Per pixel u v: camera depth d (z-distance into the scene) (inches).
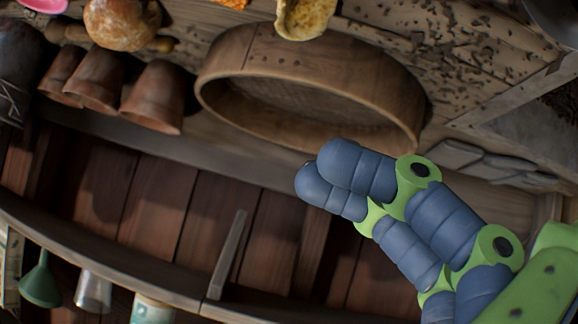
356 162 3.72
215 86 19.52
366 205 4.24
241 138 24.27
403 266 3.89
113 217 27.07
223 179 28.21
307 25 10.40
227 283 21.06
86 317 25.30
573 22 5.50
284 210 28.09
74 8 15.02
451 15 9.30
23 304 21.88
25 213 18.55
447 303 3.22
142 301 17.95
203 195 27.89
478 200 24.65
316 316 19.65
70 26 15.82
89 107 21.64
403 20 10.67
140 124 22.52
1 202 17.51
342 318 20.55
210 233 27.43
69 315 25.14
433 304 3.34
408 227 3.94
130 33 12.87
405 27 11.02
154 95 19.40
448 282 3.38
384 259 27.94
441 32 10.52
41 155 23.87
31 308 23.32
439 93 14.82
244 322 16.22
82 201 27.07
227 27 14.54
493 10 8.28
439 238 3.17
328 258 27.66
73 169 27.45
